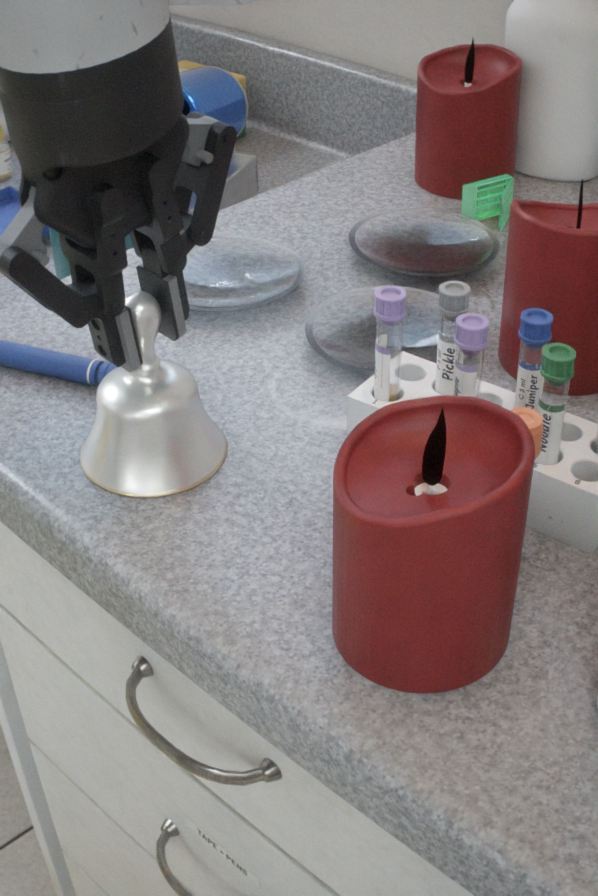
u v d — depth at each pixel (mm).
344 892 606
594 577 522
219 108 1034
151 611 521
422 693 469
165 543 546
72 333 699
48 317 716
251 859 679
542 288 609
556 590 516
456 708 462
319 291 736
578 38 804
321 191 858
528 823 415
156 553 540
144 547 544
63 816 943
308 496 573
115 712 732
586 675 474
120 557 539
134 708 625
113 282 515
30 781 1024
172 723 668
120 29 417
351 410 585
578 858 400
